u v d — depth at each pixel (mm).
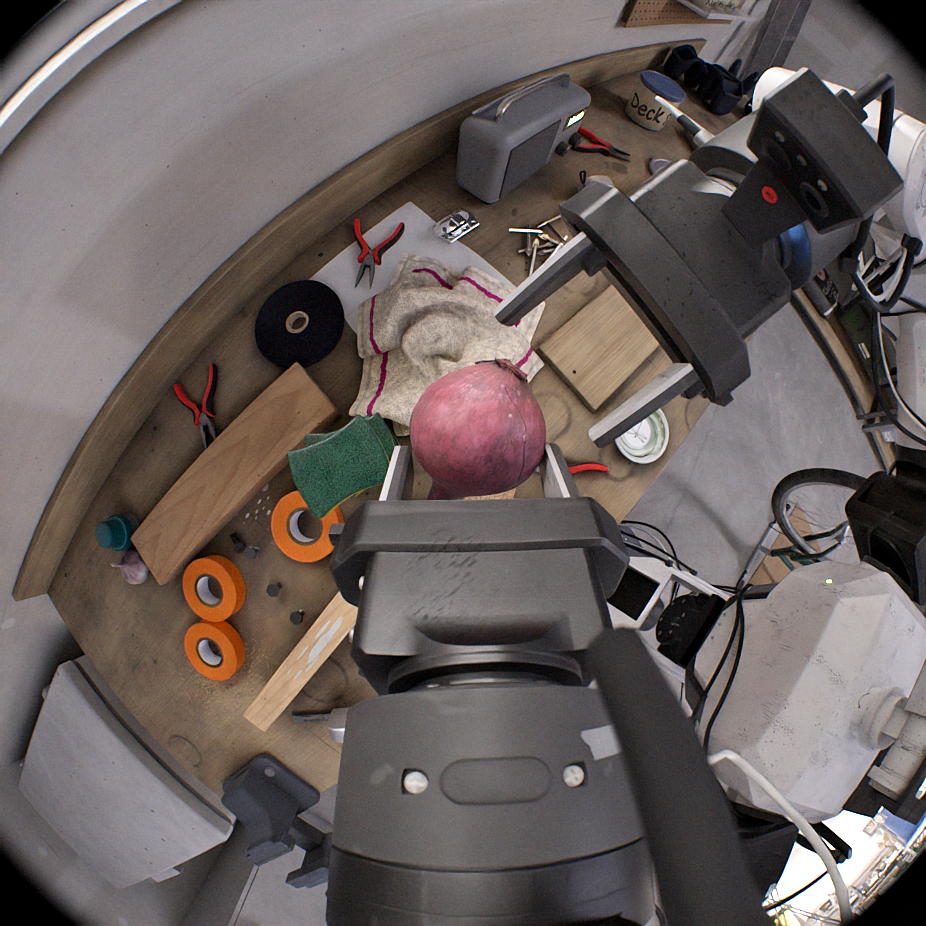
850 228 93
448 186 538
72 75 71
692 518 1475
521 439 176
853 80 480
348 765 73
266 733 460
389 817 55
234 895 576
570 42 434
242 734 456
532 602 113
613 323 522
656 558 694
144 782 451
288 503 461
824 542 1544
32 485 326
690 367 150
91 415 382
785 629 276
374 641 103
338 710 465
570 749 65
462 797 55
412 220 528
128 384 395
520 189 548
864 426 1608
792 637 259
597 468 510
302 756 462
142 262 305
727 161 110
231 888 624
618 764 66
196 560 445
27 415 268
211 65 175
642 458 513
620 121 585
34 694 513
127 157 191
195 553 459
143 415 464
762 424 1540
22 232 143
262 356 499
